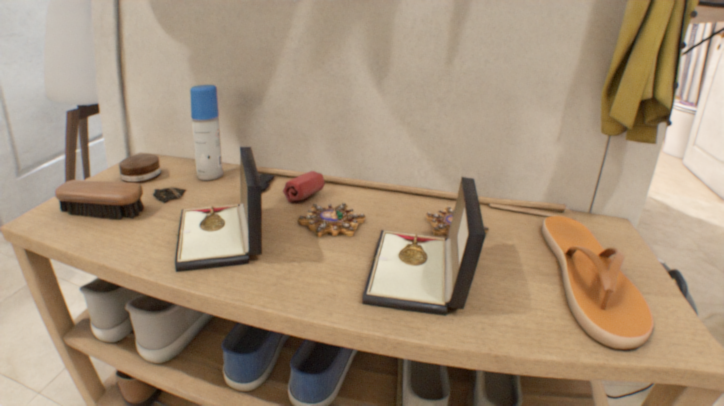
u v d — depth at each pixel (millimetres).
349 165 663
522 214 575
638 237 520
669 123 434
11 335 792
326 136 652
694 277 1182
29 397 651
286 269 425
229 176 652
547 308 377
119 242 445
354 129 637
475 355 327
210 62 645
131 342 552
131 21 645
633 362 299
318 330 355
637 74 424
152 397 628
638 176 553
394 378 540
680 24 387
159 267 409
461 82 569
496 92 563
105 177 625
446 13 534
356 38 578
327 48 594
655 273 432
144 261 416
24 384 676
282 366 549
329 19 575
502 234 517
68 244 428
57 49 1017
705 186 2142
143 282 392
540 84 542
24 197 1301
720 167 1999
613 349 317
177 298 386
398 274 410
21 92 1215
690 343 314
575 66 518
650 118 464
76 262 415
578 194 591
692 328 333
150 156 644
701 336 322
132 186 507
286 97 641
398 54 574
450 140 608
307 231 502
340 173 673
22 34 1166
